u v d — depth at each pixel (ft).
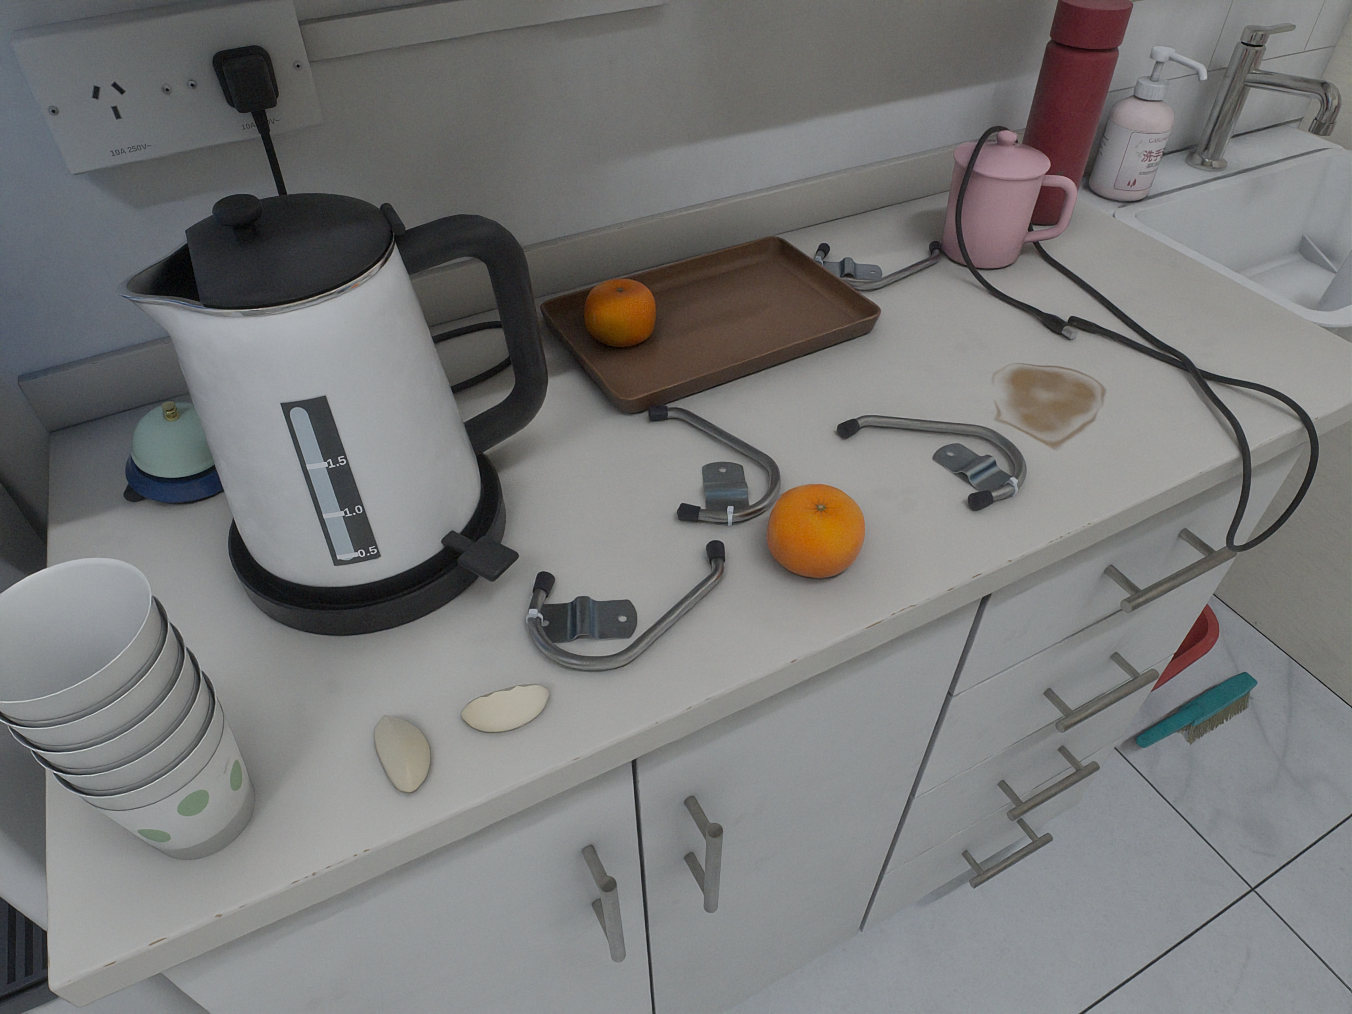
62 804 1.497
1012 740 3.068
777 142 2.801
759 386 2.356
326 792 1.514
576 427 2.239
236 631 1.774
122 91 1.819
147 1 1.830
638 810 2.072
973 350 2.469
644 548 1.929
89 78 1.777
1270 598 5.051
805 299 2.652
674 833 2.221
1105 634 2.832
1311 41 3.701
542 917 2.173
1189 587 2.948
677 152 2.658
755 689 1.706
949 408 2.277
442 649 1.736
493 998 2.357
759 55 2.581
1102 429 2.208
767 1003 3.772
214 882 1.399
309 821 1.475
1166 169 3.606
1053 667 2.789
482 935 2.082
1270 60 3.652
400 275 1.534
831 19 2.615
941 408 2.277
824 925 3.436
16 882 1.646
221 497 2.067
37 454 2.316
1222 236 3.631
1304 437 2.276
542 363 1.868
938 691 2.453
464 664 1.710
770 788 2.326
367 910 1.767
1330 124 3.145
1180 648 4.912
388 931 1.861
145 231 2.109
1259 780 4.485
